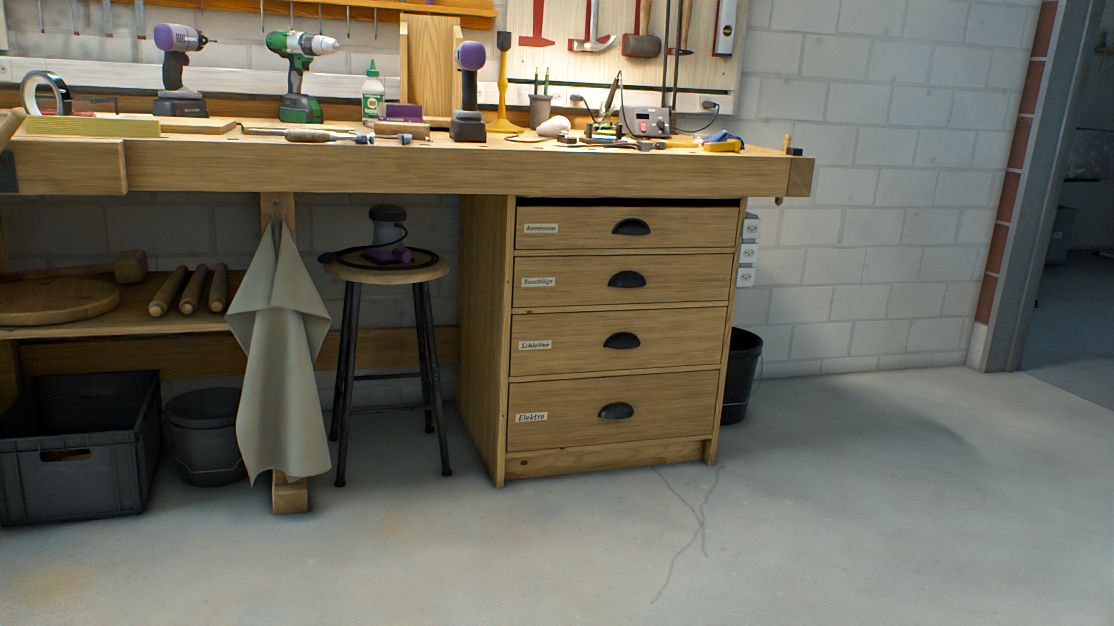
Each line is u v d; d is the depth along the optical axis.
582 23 2.429
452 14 2.321
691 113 2.658
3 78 2.007
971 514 2.166
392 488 2.120
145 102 2.149
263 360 1.825
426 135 1.887
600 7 2.431
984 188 3.121
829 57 2.754
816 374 3.133
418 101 2.245
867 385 3.057
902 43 2.825
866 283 3.081
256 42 2.207
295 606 1.646
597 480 2.226
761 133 2.758
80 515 1.879
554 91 2.440
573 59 2.452
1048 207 3.100
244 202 2.317
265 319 1.801
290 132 1.670
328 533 1.904
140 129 1.613
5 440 1.781
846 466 2.396
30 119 1.557
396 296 2.533
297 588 1.702
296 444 1.880
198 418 2.179
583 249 2.029
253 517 1.951
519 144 1.939
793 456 2.440
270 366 1.854
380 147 1.729
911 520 2.118
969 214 3.135
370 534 1.910
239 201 2.311
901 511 2.160
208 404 2.188
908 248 3.092
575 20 2.420
